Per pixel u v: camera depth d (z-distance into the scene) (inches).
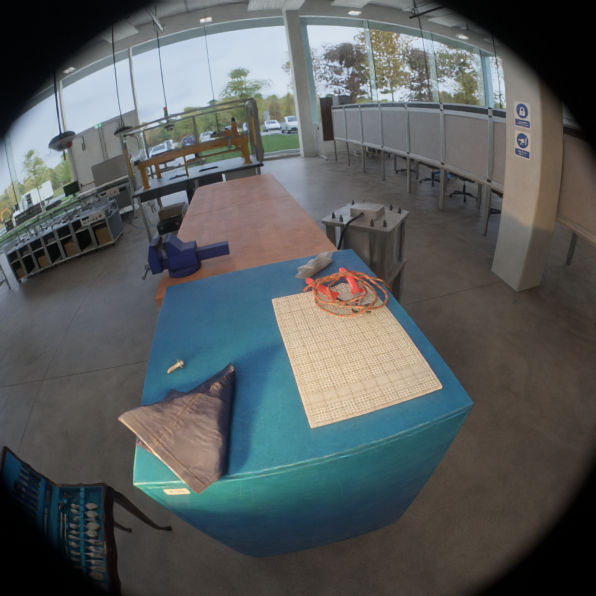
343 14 267.49
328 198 200.39
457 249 125.31
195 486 17.74
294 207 69.83
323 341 28.99
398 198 191.56
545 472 41.68
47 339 103.35
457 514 42.03
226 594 34.36
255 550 36.55
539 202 73.50
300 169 302.70
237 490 20.47
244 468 19.28
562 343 69.99
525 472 43.91
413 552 38.06
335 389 24.21
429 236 138.17
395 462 23.42
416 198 190.61
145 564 37.79
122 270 147.49
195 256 47.36
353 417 21.93
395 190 208.89
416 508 45.52
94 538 25.35
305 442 20.67
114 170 232.72
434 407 21.38
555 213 77.51
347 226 68.81
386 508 33.85
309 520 29.17
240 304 35.72
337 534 38.03
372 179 241.28
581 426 46.11
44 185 869.10
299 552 41.76
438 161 155.40
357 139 259.91
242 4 238.32
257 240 55.71
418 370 24.55
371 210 68.81
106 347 94.99
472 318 86.90
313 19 295.91
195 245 48.20
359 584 34.81
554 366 64.12
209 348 30.02
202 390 25.45
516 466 45.94
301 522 29.13
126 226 222.13
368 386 24.01
